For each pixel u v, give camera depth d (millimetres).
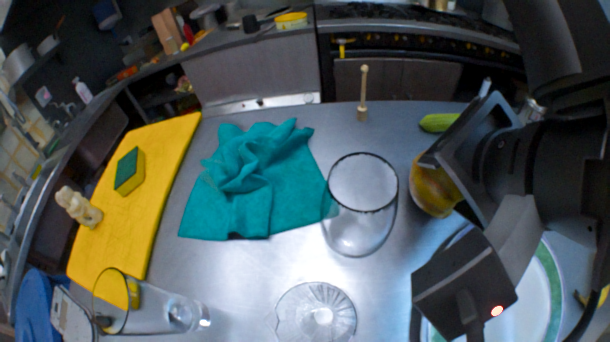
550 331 89
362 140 349
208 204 310
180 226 292
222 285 235
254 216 280
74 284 228
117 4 1047
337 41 854
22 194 534
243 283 235
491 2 769
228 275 243
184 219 299
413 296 74
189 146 408
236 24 1034
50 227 559
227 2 1313
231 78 1069
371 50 876
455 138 118
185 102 1625
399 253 232
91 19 937
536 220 58
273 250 258
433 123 321
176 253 267
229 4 1194
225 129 378
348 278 225
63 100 899
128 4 1095
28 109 556
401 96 1056
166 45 1201
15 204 459
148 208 309
